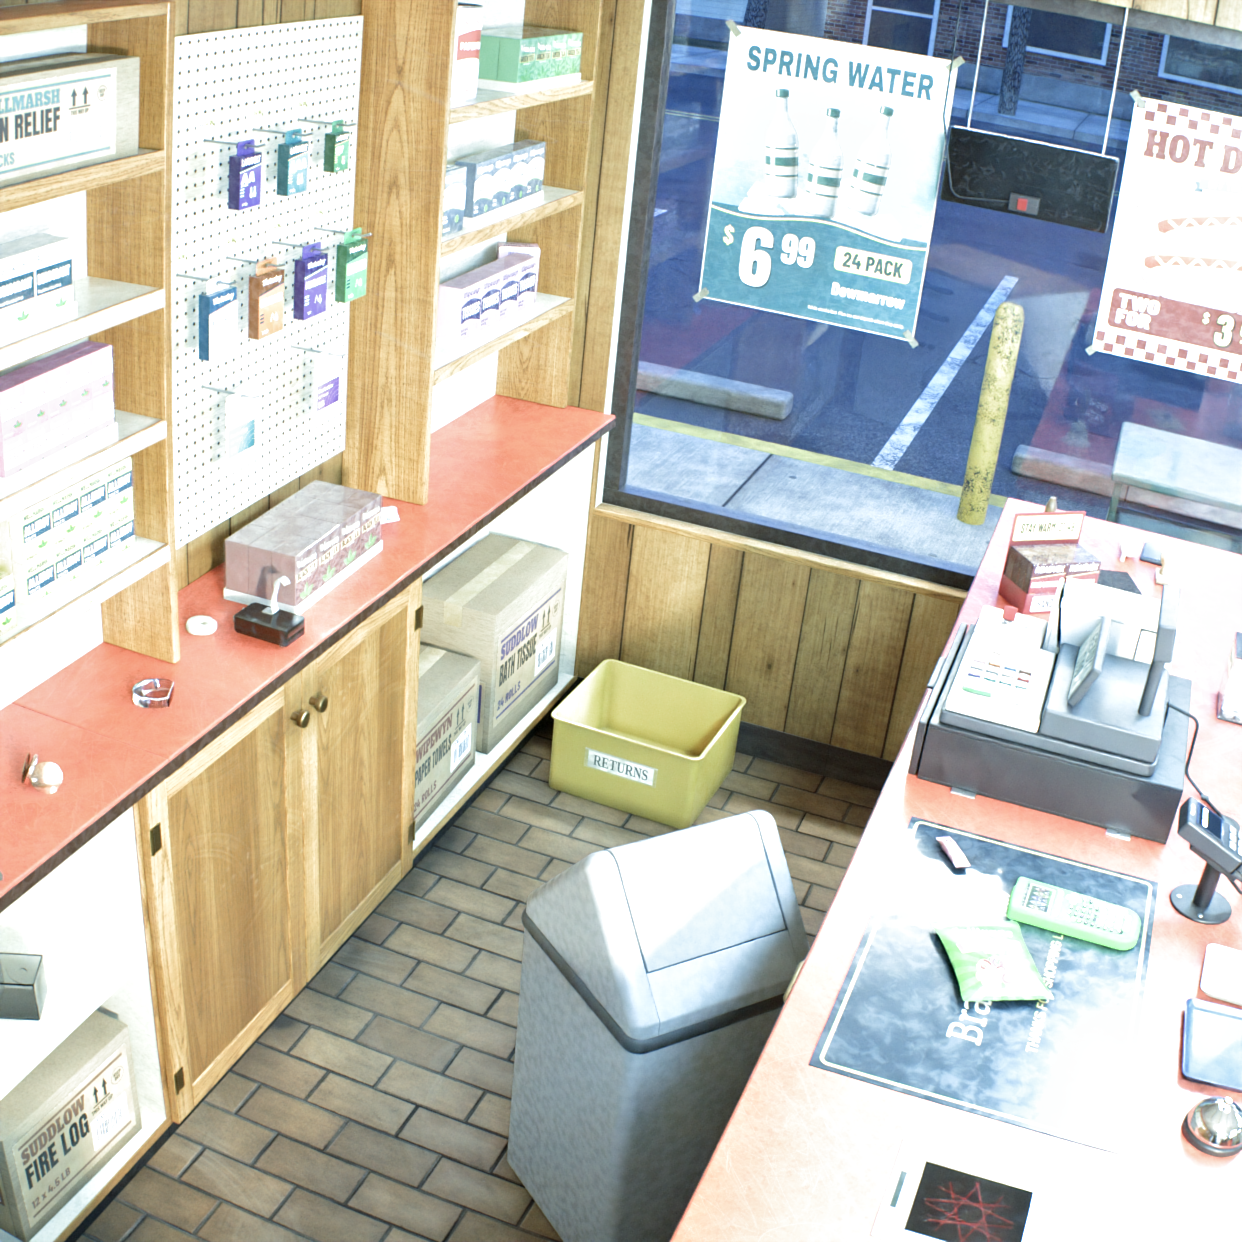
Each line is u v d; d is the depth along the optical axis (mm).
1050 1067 1840
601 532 4131
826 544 3952
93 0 2068
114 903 2446
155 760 2314
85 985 2404
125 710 2435
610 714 4264
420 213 3016
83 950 2482
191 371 2662
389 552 3072
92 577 2327
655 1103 2348
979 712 2369
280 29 2613
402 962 3311
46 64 1959
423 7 2830
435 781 3595
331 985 3215
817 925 3570
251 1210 2625
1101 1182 1663
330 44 2782
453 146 3406
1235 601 3224
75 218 2256
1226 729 2688
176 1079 2601
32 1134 2291
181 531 2766
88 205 2268
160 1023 2547
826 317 3730
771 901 2398
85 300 2195
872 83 3448
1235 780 2524
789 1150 1686
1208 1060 1862
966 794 2407
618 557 4143
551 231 3765
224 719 2457
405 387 3194
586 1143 2462
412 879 3586
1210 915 2152
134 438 2308
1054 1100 1785
